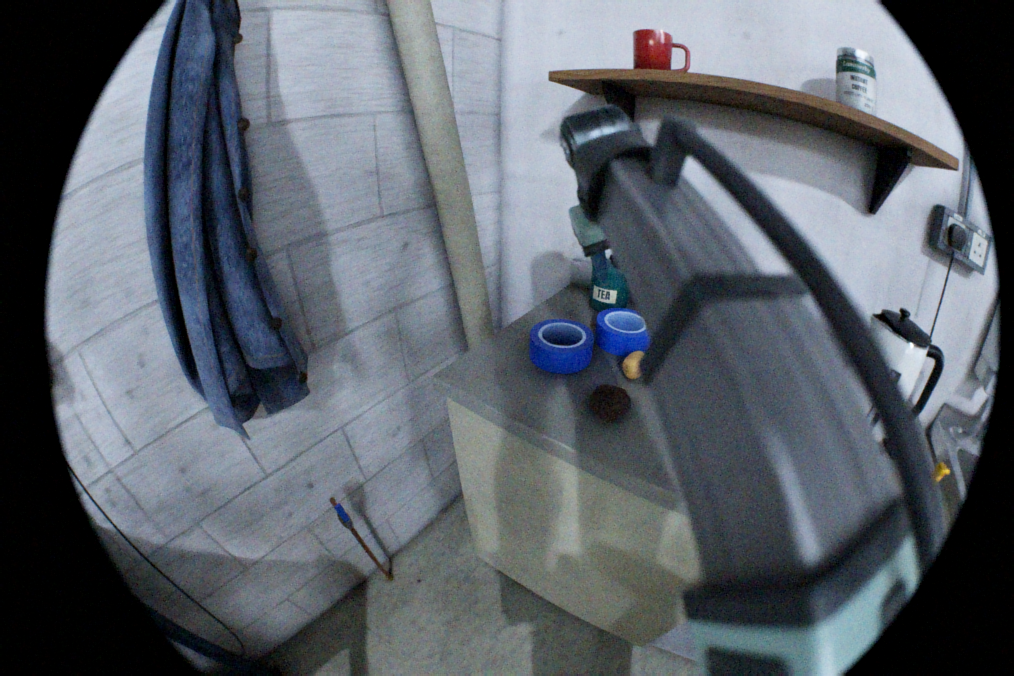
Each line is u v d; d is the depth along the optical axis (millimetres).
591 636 808
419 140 706
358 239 668
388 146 648
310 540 723
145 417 345
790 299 143
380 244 718
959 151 227
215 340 332
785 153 530
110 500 251
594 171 243
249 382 454
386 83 580
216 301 336
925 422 448
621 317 724
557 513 589
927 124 271
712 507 126
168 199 256
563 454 475
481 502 760
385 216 705
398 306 815
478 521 831
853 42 311
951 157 190
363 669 641
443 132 651
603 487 485
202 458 455
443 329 975
